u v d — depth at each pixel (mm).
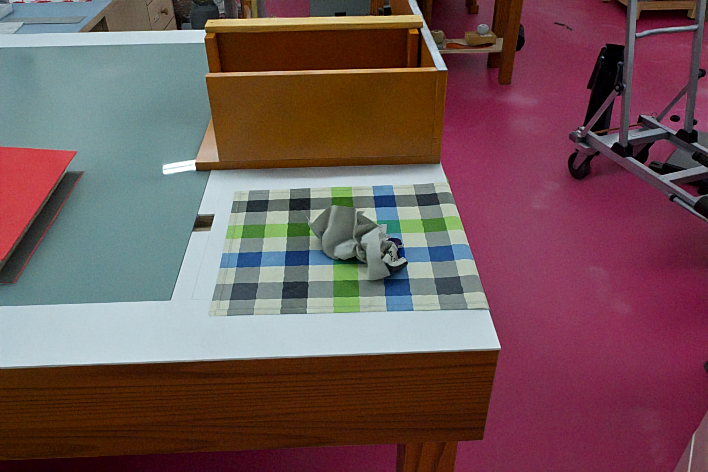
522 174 2794
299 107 1037
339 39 1200
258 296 816
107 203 1015
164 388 755
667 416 1686
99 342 750
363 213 979
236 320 780
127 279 851
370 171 1093
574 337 1939
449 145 3039
